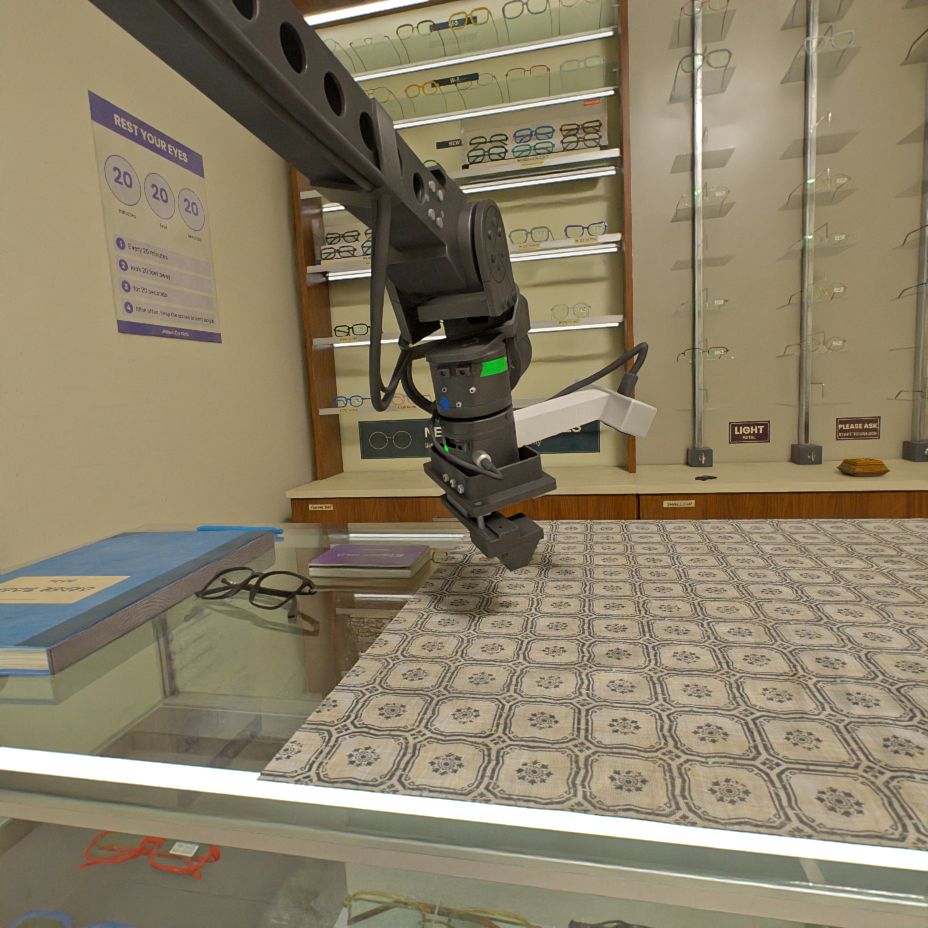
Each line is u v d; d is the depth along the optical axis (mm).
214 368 1743
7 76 1143
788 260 1894
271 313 2061
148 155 1500
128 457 1414
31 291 1180
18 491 1143
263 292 2014
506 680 363
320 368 2152
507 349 449
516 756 287
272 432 2048
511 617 462
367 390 2260
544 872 236
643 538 668
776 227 1888
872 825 232
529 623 448
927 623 411
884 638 391
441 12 2016
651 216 1962
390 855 251
